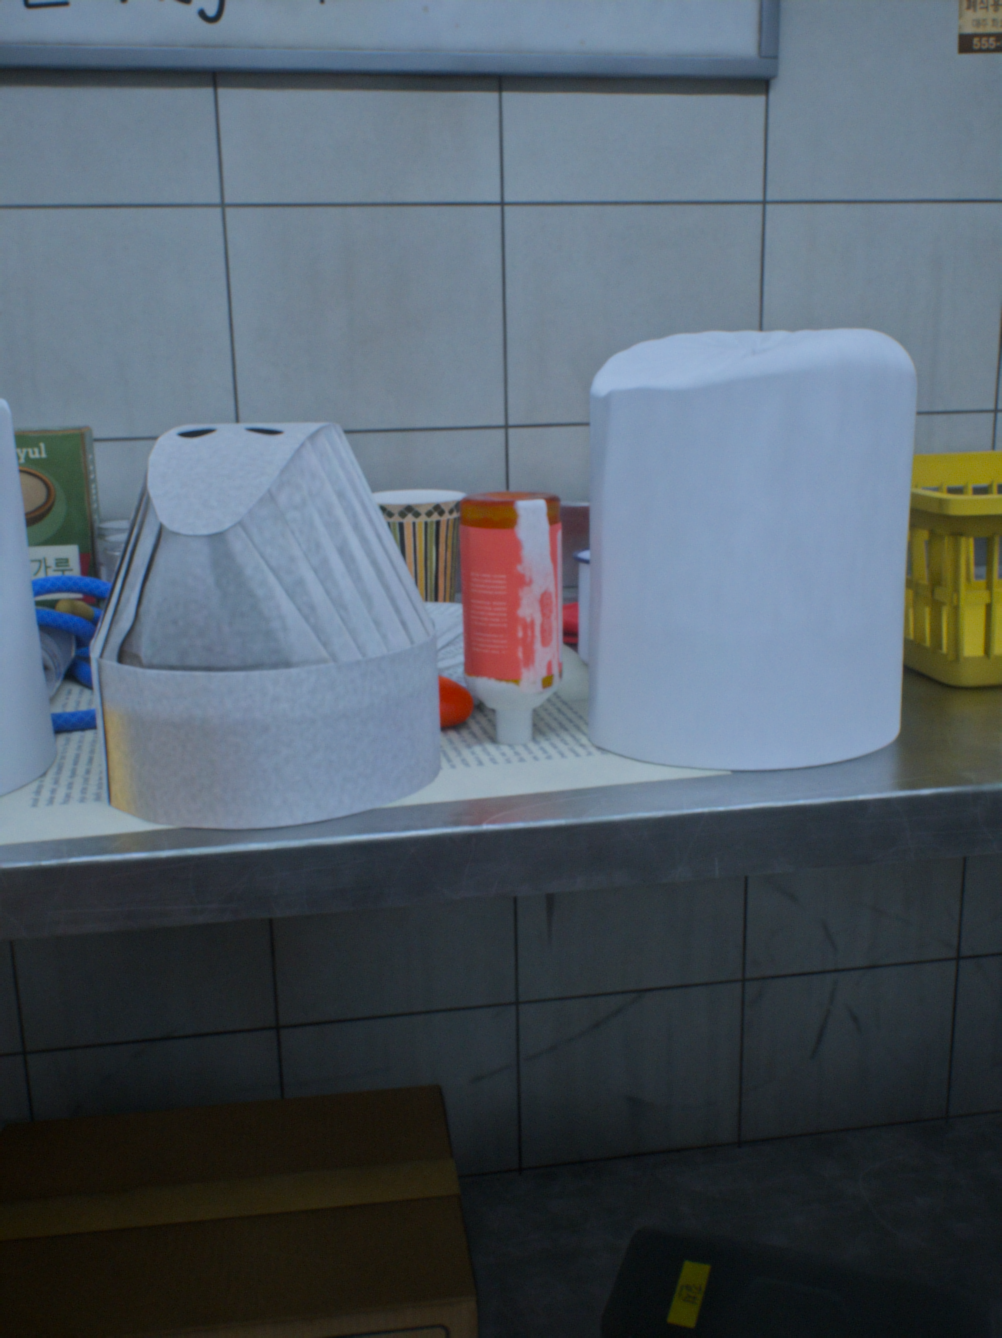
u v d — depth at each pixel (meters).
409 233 1.201
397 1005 1.380
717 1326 1.174
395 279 1.209
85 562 1.041
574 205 1.220
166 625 0.632
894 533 0.737
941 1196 1.343
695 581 0.709
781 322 1.278
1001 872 1.464
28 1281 0.956
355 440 1.237
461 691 0.805
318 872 0.642
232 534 0.617
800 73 1.226
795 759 0.723
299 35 1.139
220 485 0.631
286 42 1.139
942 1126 1.461
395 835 0.645
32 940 1.298
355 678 0.655
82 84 1.129
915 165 1.263
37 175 1.139
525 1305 1.204
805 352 0.686
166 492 0.631
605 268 1.238
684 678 0.721
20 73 1.119
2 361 1.170
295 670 0.639
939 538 0.857
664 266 1.246
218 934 1.329
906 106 1.249
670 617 0.719
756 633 0.709
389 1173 1.069
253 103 1.154
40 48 1.103
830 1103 1.498
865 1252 1.264
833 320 1.286
